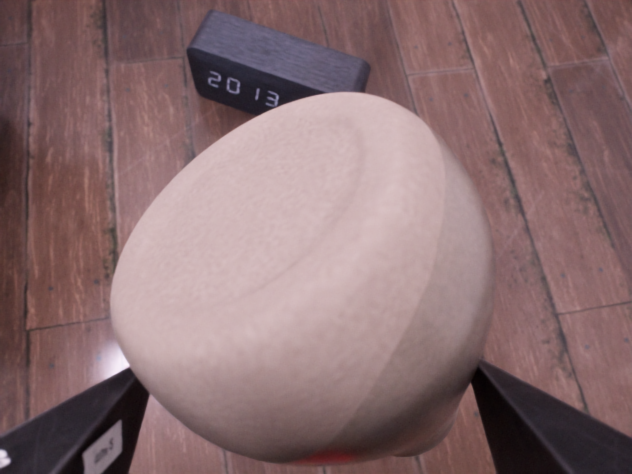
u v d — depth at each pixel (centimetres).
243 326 8.3
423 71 53.5
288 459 9.8
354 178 9.5
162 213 12.2
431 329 8.7
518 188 49.6
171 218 12.0
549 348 44.6
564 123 52.4
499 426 11.3
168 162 48.4
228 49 44.5
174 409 9.6
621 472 8.2
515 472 10.4
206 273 9.9
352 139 10.4
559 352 44.6
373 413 8.9
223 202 11.3
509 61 54.6
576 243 48.1
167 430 40.7
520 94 53.3
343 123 10.9
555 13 57.1
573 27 56.6
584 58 55.3
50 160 47.8
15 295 43.6
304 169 10.6
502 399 11.1
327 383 8.3
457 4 56.7
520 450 10.1
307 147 11.1
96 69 51.4
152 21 53.7
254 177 11.3
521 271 46.8
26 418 40.5
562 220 48.8
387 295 8.2
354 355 8.2
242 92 47.9
